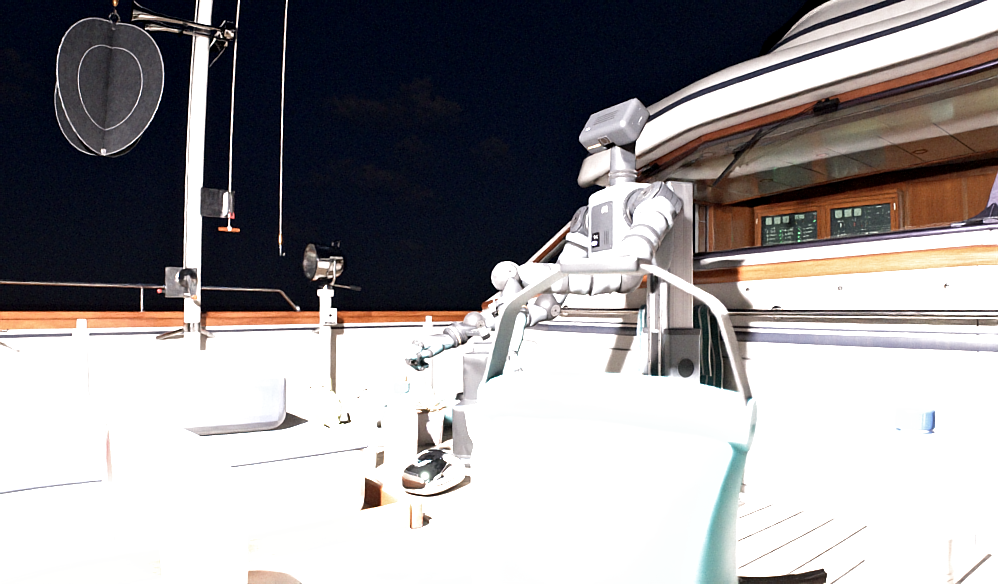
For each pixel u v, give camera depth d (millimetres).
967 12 2379
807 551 790
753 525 899
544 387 447
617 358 2575
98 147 2576
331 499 885
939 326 1651
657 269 425
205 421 907
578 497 390
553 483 405
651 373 1712
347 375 4274
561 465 411
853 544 804
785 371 2011
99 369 3003
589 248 1725
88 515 690
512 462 439
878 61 2645
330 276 3884
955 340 1614
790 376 1998
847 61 2762
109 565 651
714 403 389
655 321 1699
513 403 459
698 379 1657
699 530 366
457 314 4901
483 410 479
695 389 400
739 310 2076
